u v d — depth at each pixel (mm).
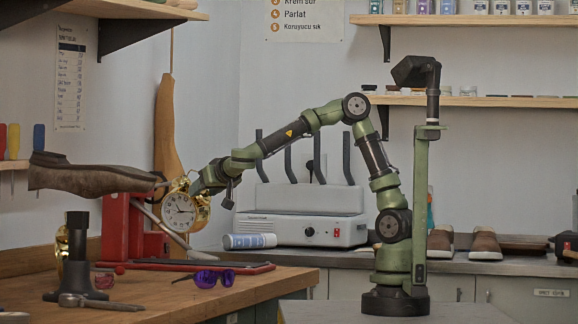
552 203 5802
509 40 5867
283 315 4052
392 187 4149
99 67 4877
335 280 5458
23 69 4393
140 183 3728
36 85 4470
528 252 5622
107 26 4860
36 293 3909
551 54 5825
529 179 5827
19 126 4231
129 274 4436
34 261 4416
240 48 6129
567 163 5794
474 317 4090
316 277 4731
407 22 5800
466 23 5745
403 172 5948
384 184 4136
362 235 5826
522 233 5826
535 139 5828
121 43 4846
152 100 5286
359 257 5417
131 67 5115
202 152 5744
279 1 6094
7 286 4054
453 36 5921
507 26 5831
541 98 5665
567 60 5810
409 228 4117
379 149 4174
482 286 5329
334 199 5877
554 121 5813
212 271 4106
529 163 5830
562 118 5806
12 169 4184
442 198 5906
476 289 5334
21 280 4210
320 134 5826
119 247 4614
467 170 5887
